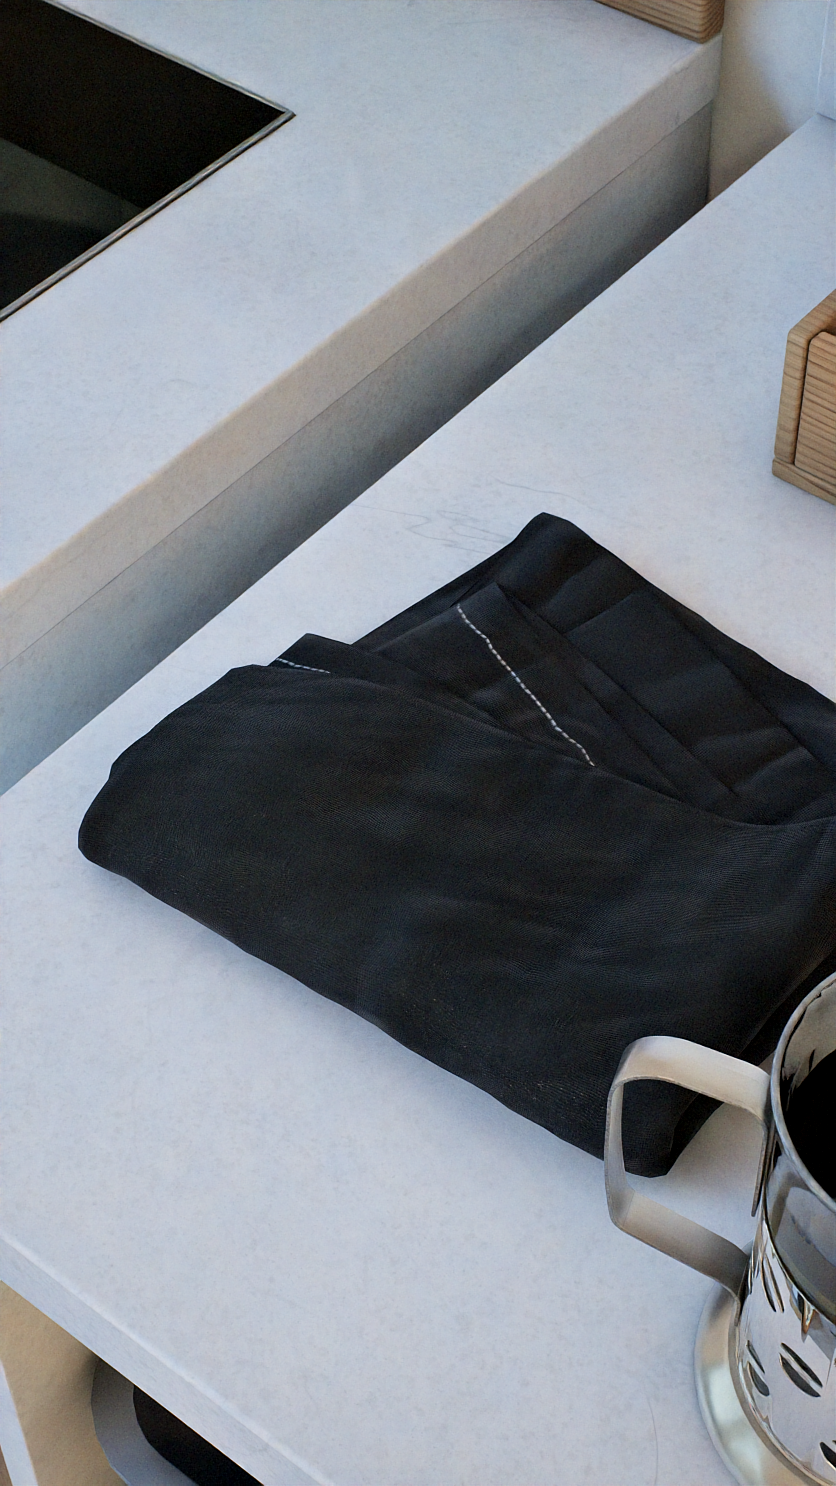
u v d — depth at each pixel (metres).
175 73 0.962
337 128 0.929
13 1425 0.890
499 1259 0.620
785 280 0.880
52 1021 0.671
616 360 0.852
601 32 0.969
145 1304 0.613
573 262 0.964
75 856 0.709
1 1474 1.284
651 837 0.688
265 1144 0.644
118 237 0.885
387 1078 0.657
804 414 0.784
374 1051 0.663
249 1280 0.617
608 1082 0.625
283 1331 0.608
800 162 0.927
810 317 0.771
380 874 0.673
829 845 0.666
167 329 0.851
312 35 0.971
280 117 0.931
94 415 0.822
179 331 0.850
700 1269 0.580
